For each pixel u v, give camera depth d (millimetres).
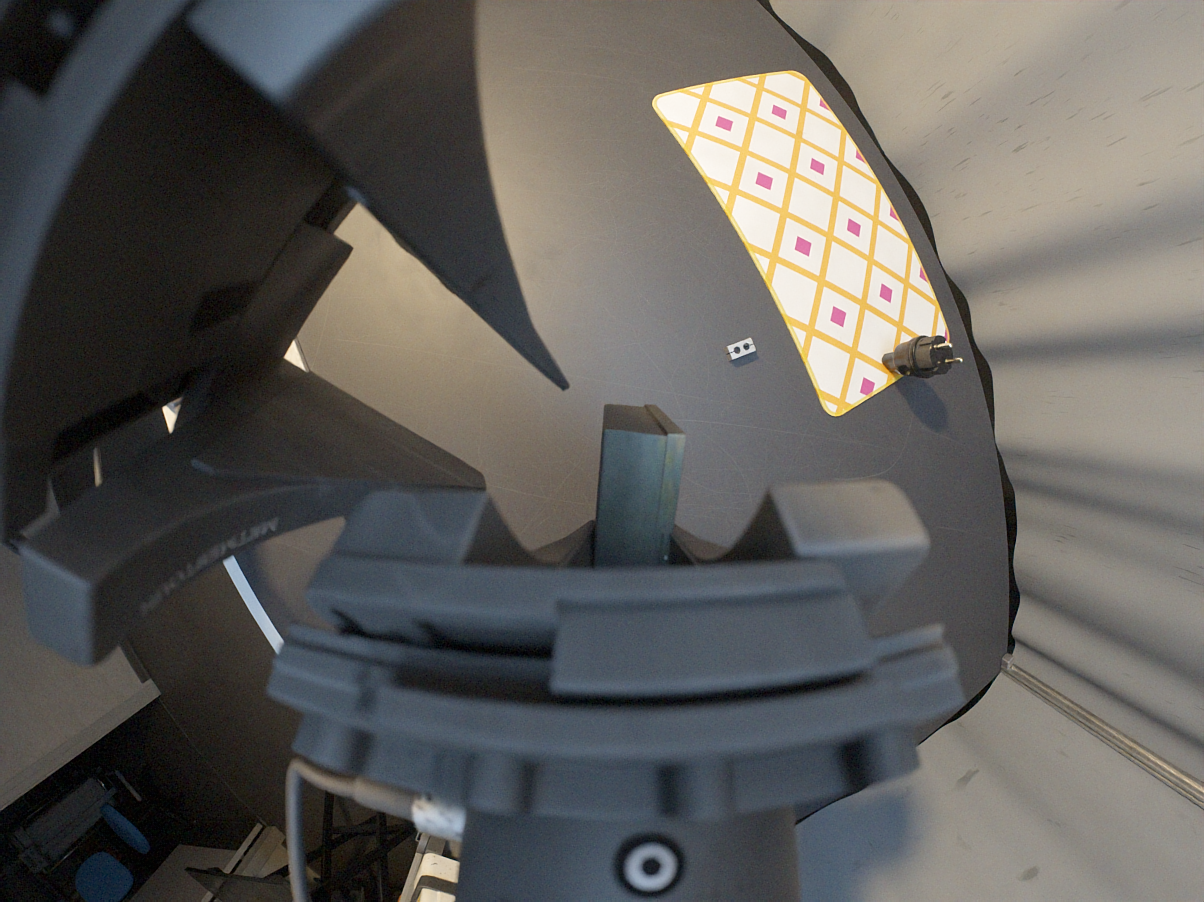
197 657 1147
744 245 328
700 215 323
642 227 323
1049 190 167
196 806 1303
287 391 81
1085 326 193
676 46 293
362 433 95
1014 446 336
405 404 333
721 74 300
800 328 337
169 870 837
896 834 327
